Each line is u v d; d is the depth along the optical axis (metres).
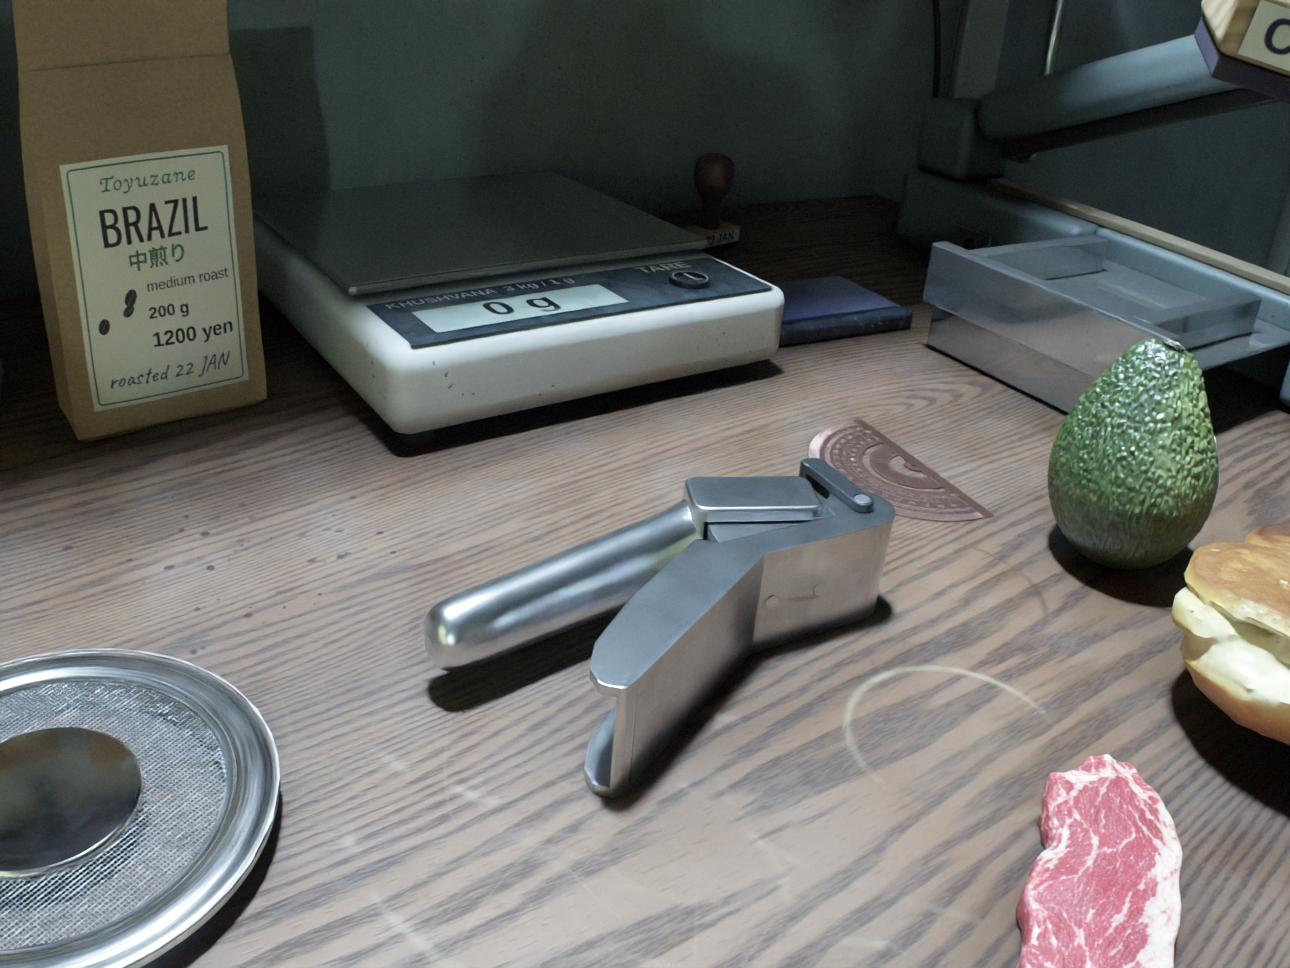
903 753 0.326
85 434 0.446
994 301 0.582
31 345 0.541
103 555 0.378
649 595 0.320
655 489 0.460
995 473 0.502
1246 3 0.145
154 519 0.403
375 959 0.244
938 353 0.637
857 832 0.295
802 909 0.270
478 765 0.306
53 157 0.393
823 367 0.600
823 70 0.909
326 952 0.244
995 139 0.760
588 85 0.783
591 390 0.511
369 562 0.392
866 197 0.987
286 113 0.661
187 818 0.263
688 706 0.327
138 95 0.413
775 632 0.366
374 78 0.685
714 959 0.254
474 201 0.630
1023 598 0.409
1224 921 0.271
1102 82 0.669
